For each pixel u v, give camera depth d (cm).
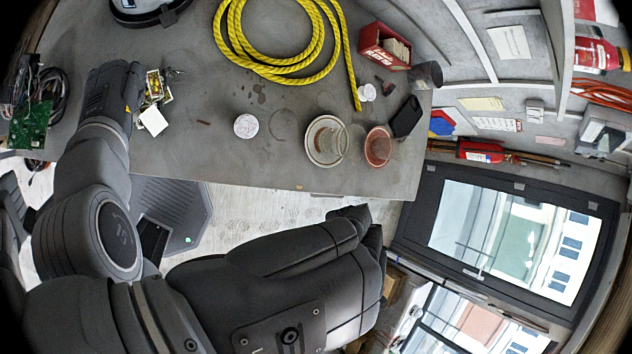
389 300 180.4
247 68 29.8
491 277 120.5
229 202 116.8
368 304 9.2
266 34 29.8
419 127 58.2
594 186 52.7
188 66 24.5
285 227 141.5
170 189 76.5
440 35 41.9
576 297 48.5
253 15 27.5
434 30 40.9
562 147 64.4
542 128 61.6
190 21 22.1
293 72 34.3
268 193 129.9
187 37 22.8
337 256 8.8
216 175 30.9
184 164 27.7
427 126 60.8
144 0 12.7
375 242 11.7
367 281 9.0
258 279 6.7
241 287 6.2
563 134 52.6
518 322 86.3
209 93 27.5
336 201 161.8
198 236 87.2
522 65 34.9
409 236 201.0
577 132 42.0
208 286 5.7
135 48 18.3
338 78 39.6
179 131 26.2
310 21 33.3
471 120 96.9
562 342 41.3
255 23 28.1
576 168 68.3
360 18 39.2
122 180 10.0
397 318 190.0
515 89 48.3
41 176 36.6
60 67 9.0
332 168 43.3
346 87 41.1
